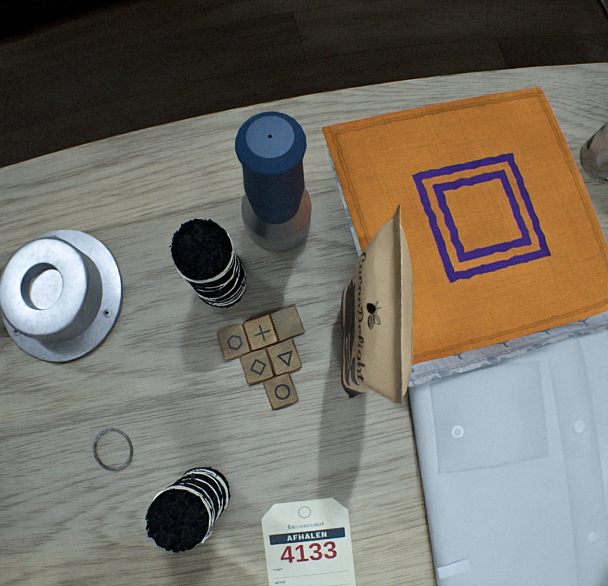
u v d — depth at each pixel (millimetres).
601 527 332
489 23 1496
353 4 1499
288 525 354
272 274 383
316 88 1445
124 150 399
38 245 351
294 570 349
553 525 334
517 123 404
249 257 385
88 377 370
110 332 375
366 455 363
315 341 376
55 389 368
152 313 378
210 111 1431
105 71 1454
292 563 349
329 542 352
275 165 260
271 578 347
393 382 207
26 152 1411
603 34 1504
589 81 415
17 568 345
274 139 259
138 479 358
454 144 399
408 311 222
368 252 233
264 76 1451
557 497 337
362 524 355
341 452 363
